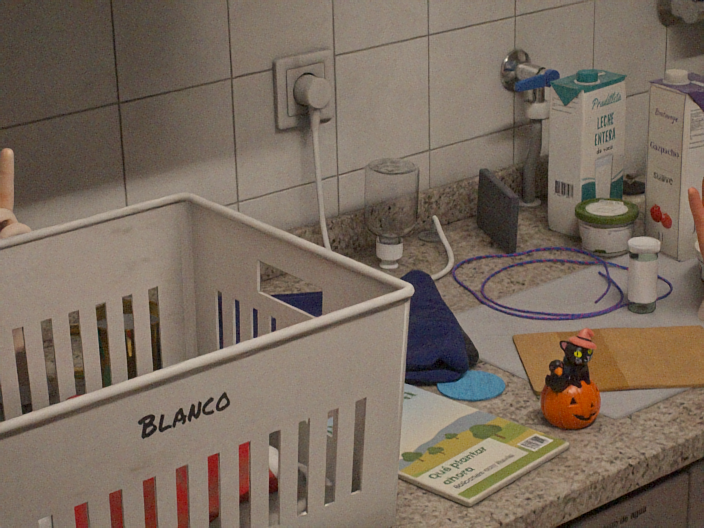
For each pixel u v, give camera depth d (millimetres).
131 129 1849
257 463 1327
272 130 1974
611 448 1581
